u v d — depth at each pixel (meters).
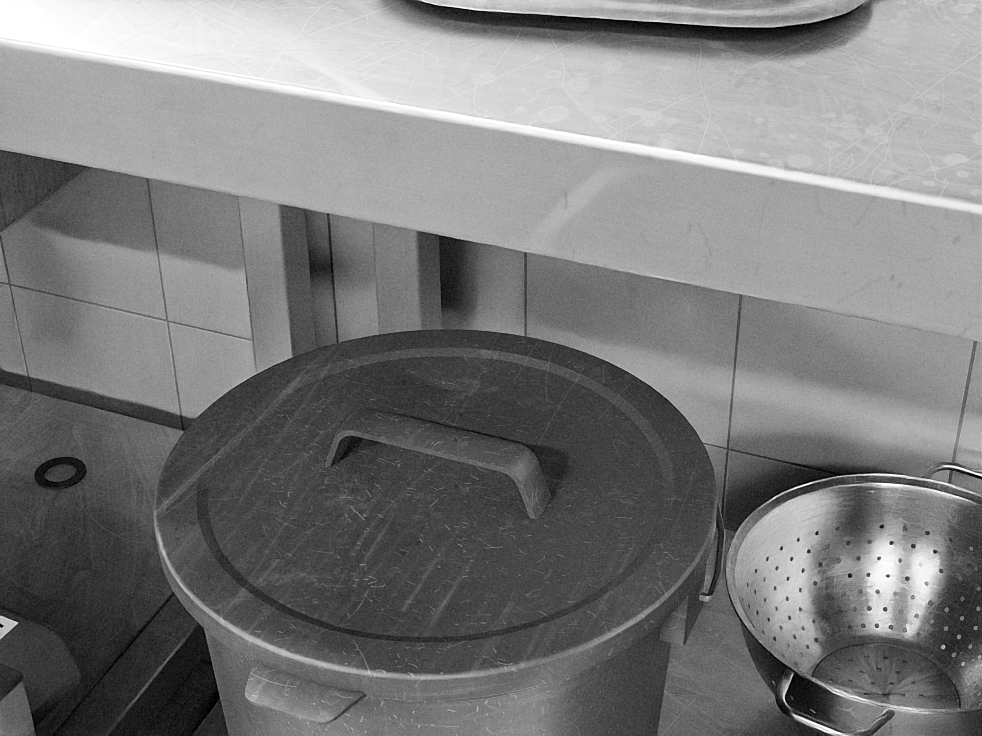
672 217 0.431
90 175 1.453
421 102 0.448
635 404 0.918
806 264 0.423
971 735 1.016
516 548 0.817
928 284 0.412
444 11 0.504
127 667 1.255
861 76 0.460
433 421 0.909
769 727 1.142
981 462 1.250
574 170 0.436
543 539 0.823
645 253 0.441
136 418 1.599
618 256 0.445
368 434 0.851
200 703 1.469
